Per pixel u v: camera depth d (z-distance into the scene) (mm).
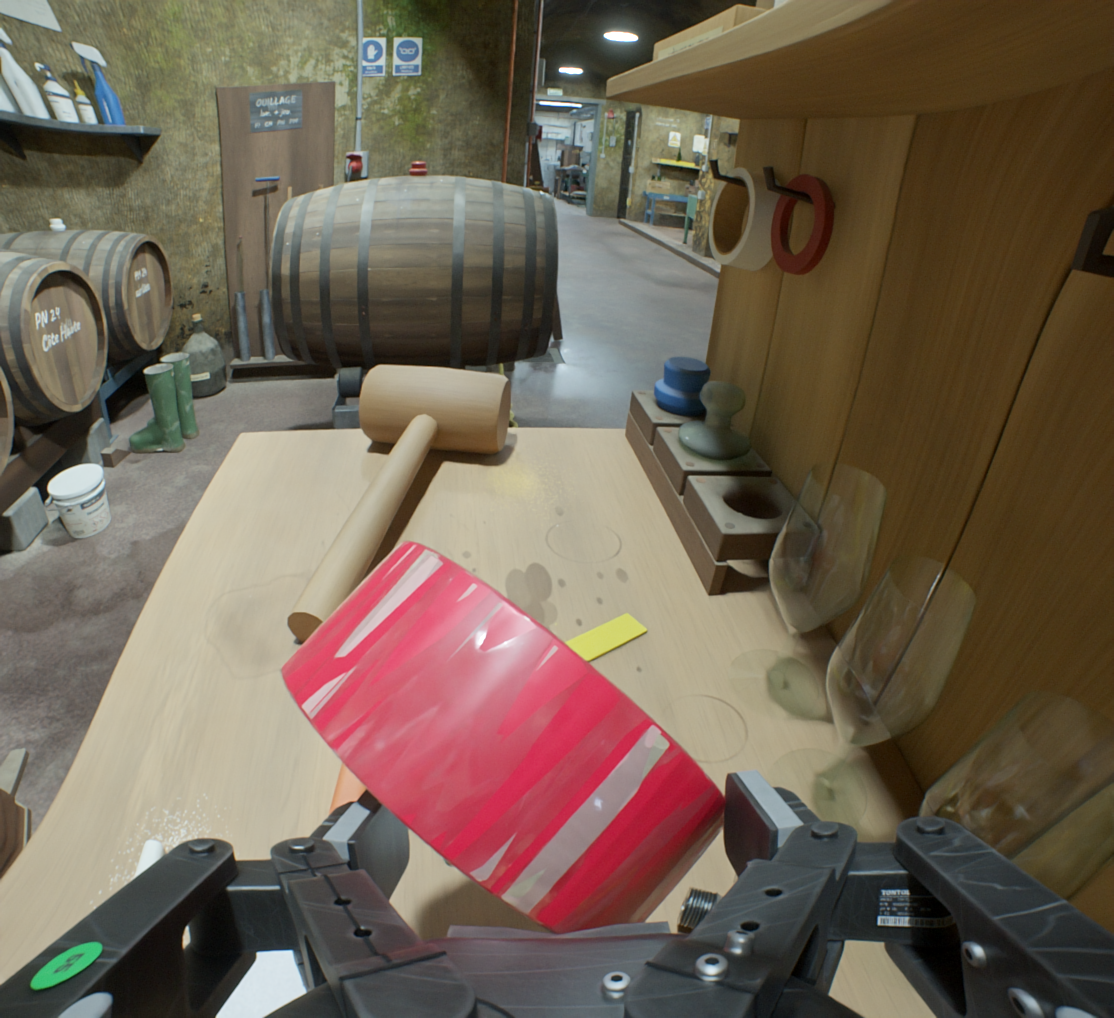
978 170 270
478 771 117
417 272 1704
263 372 3203
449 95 2537
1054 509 243
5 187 2439
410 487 589
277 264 1678
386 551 504
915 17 164
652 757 124
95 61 2165
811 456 480
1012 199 253
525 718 121
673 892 280
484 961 69
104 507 1947
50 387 1821
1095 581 222
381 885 117
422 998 50
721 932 63
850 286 405
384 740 121
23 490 1825
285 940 91
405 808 114
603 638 432
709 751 358
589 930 77
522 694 123
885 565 386
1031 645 255
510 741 119
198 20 2198
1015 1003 60
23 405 1742
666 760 125
